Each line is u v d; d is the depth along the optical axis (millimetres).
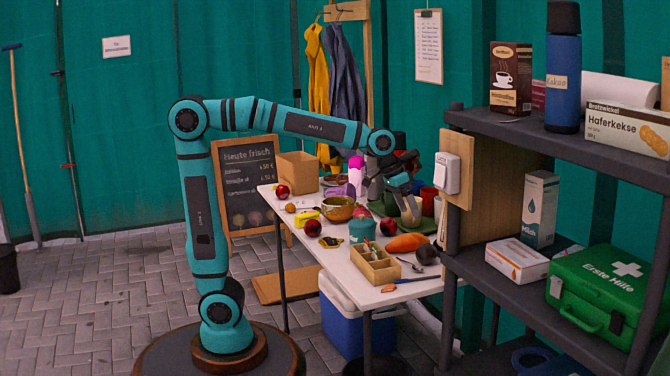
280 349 1711
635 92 964
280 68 4069
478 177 1385
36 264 3353
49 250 3616
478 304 2111
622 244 1432
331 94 2729
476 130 1168
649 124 788
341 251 1713
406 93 2595
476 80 1885
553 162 1423
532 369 1236
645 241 1354
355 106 2697
